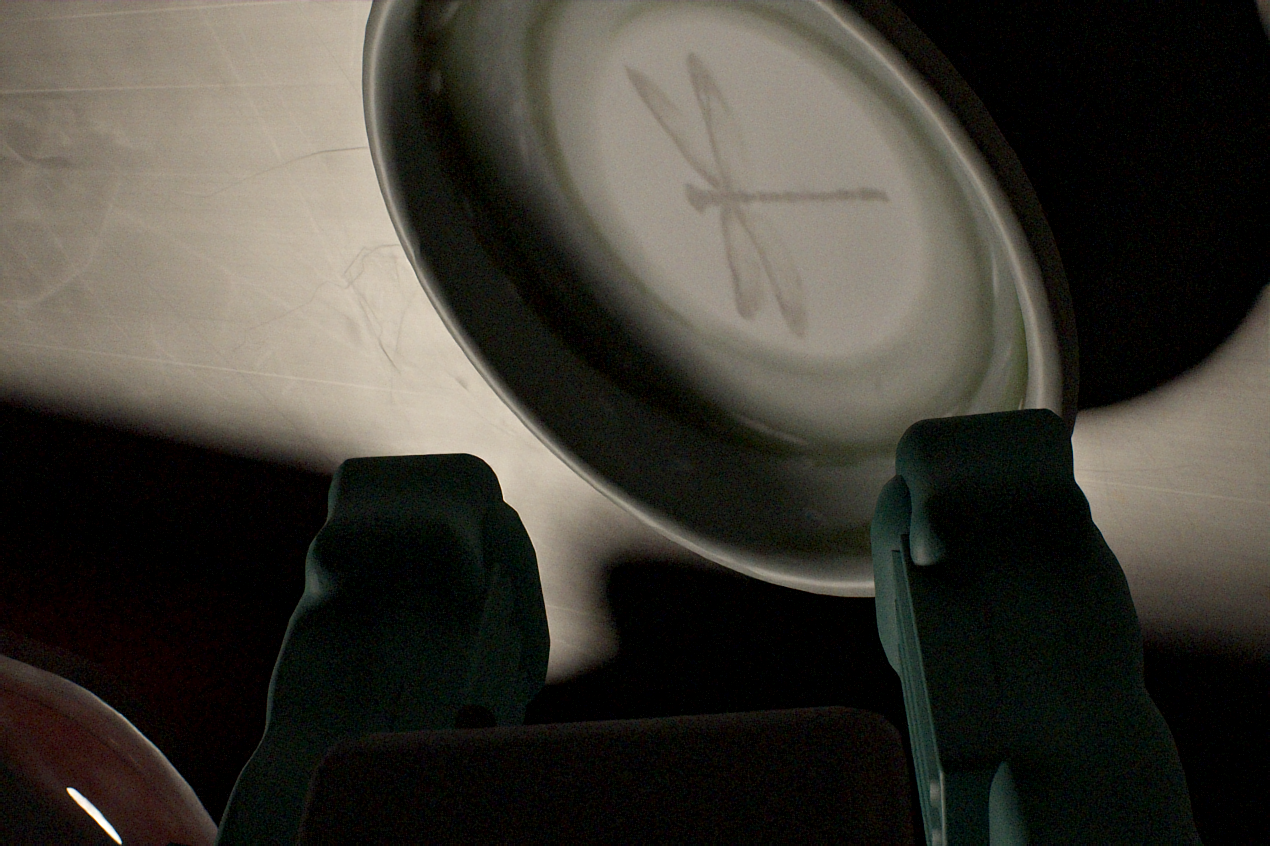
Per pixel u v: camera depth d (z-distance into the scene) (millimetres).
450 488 196
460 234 288
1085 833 162
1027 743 169
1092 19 231
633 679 365
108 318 401
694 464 291
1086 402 265
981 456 191
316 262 348
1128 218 244
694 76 260
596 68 269
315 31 313
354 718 184
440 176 284
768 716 119
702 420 291
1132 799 164
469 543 192
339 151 327
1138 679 178
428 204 285
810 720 118
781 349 279
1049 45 237
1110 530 276
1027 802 166
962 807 171
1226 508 261
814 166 257
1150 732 170
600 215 284
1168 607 277
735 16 249
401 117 276
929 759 172
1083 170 244
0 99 378
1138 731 170
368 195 329
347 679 187
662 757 117
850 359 273
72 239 392
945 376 262
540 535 356
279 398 380
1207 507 263
